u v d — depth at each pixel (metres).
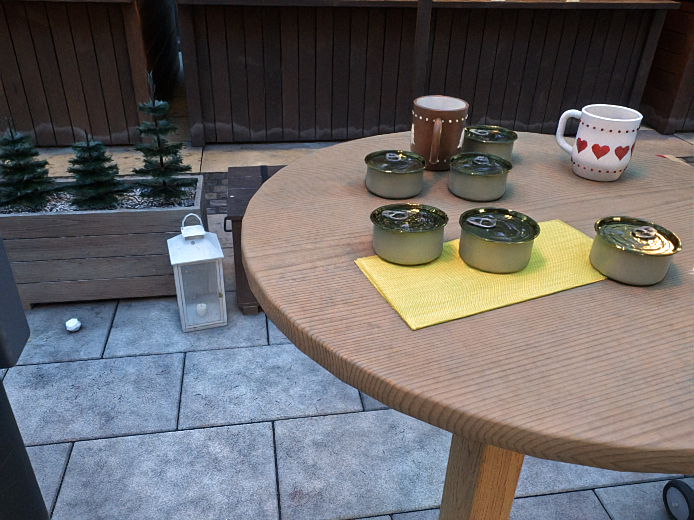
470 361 0.472
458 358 0.475
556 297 0.557
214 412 1.912
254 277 0.575
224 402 1.952
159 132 2.195
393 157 0.768
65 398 1.946
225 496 1.639
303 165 0.830
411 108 3.754
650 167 0.867
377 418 1.911
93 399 1.946
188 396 1.971
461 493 0.917
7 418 0.461
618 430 0.413
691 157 4.191
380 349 0.481
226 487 1.665
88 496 1.627
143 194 2.279
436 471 1.736
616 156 0.785
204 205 2.520
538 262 0.609
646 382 0.458
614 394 0.445
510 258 0.574
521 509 1.636
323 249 0.623
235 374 2.072
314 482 1.688
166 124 2.281
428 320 0.516
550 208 0.731
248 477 1.696
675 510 1.599
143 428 1.844
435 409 0.438
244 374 2.073
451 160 0.760
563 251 0.631
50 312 2.352
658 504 1.669
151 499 1.624
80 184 2.293
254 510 1.604
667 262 0.569
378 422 1.896
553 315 0.532
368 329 0.504
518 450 0.425
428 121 0.789
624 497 1.684
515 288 0.565
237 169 2.505
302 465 1.739
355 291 0.555
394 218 0.602
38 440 1.792
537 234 0.576
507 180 0.806
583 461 0.416
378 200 0.736
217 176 3.618
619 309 0.544
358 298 0.545
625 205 0.746
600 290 0.571
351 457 1.770
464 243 0.594
